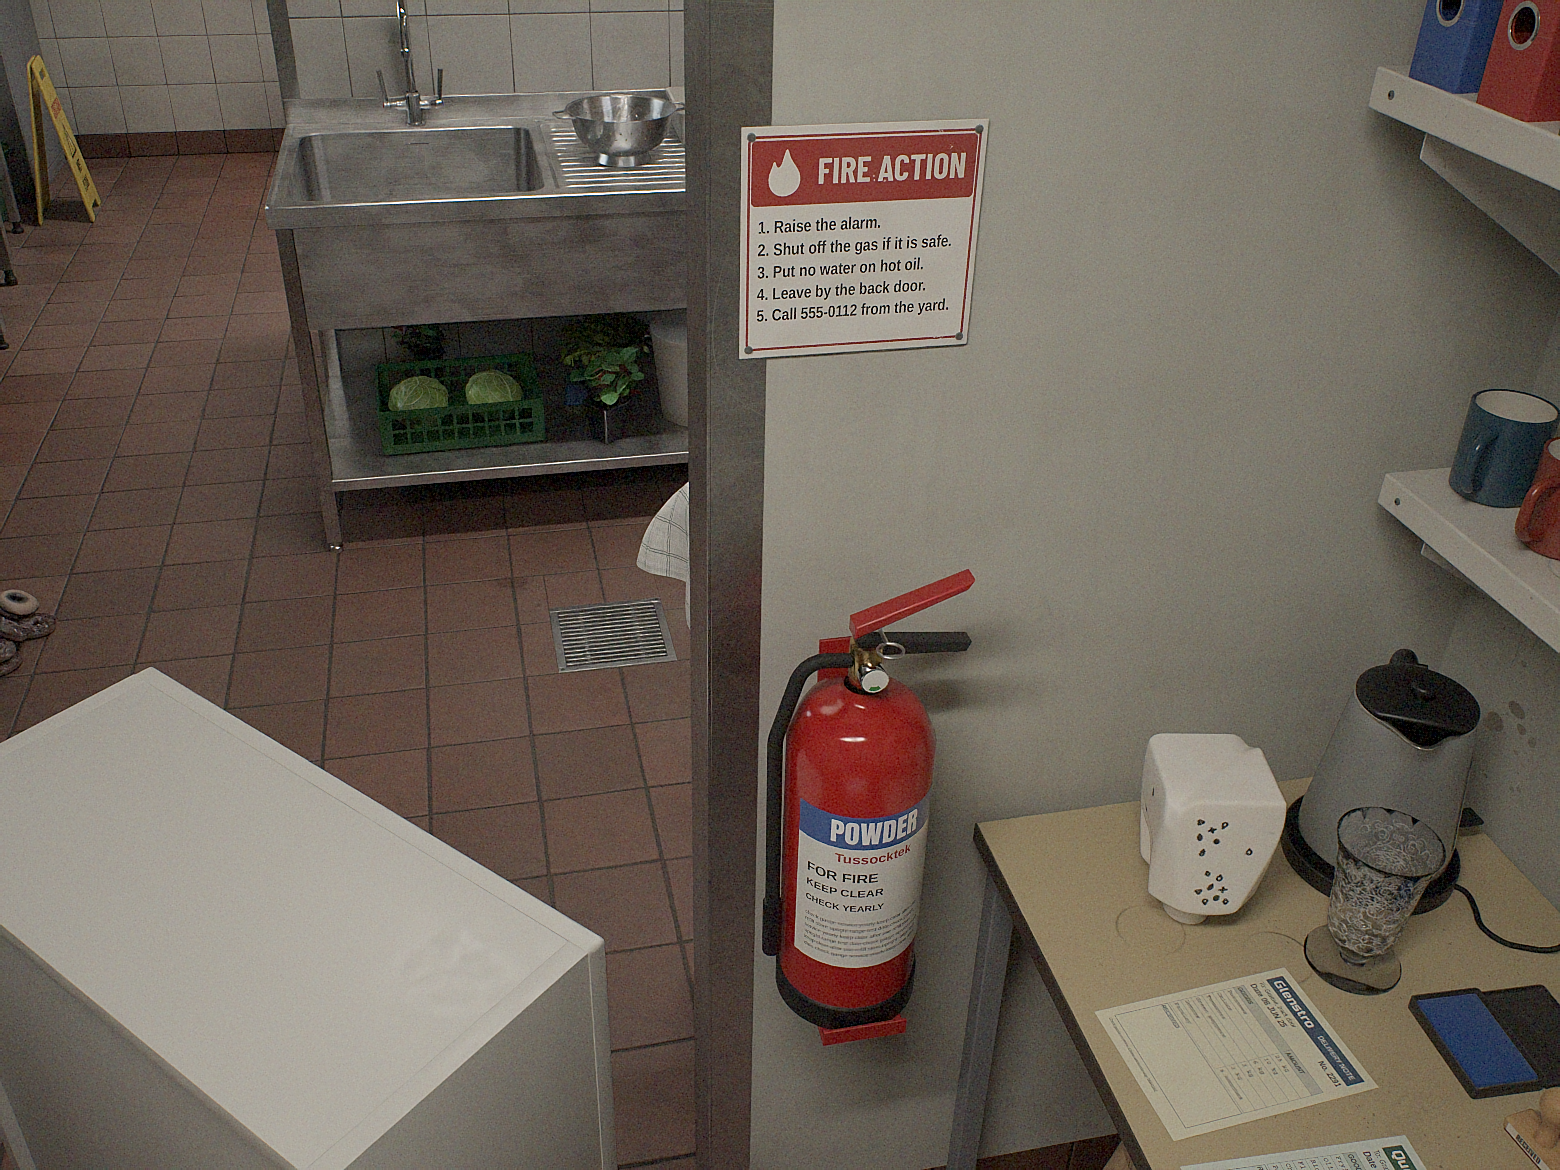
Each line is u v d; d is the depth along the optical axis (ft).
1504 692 5.058
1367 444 4.752
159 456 12.783
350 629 10.507
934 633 4.378
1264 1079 4.241
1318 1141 4.065
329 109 11.707
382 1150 3.998
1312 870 4.913
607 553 11.516
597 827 8.731
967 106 3.845
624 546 11.614
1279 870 5.009
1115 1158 5.486
